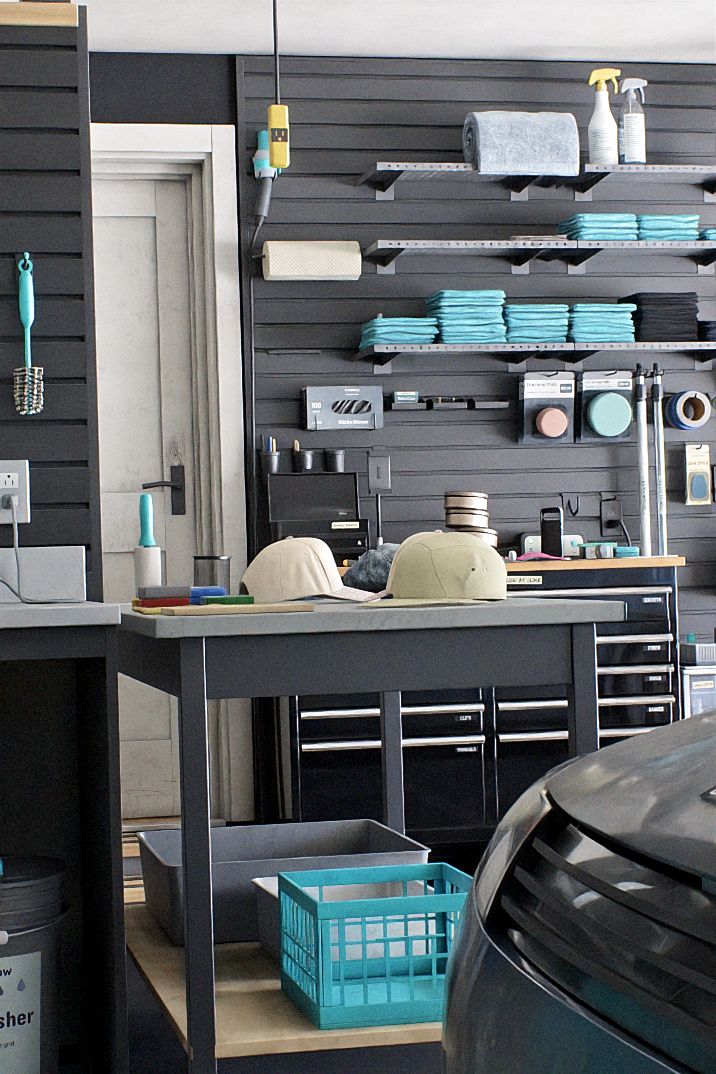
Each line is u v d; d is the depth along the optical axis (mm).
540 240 6426
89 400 3951
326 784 6091
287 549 3982
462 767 6175
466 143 6461
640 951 1449
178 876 4170
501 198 6703
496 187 6700
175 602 3767
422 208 6649
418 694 6152
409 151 6659
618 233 6492
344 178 6600
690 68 6842
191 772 3314
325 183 6587
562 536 6493
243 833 4757
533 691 6223
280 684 3351
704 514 6837
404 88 6645
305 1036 3349
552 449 6721
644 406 6697
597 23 6311
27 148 3937
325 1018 3391
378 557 4317
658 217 6524
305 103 6579
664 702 6273
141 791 6596
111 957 3379
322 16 6136
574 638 3447
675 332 6533
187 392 6650
